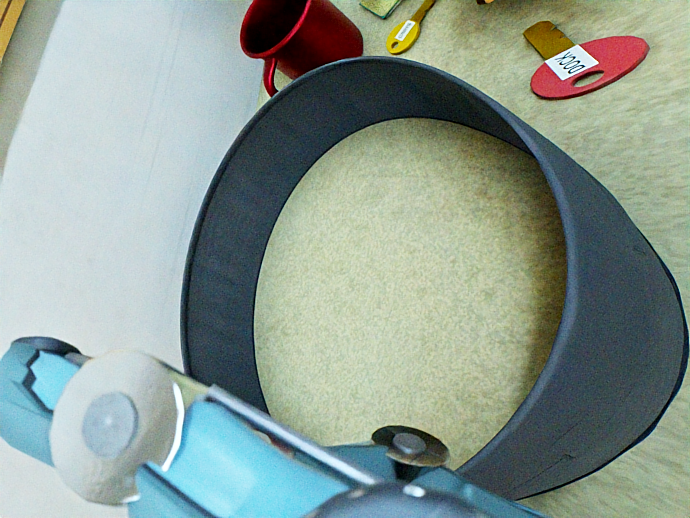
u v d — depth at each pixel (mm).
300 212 366
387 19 311
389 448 72
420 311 241
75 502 407
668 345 143
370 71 251
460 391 204
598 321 127
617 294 130
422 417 219
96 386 55
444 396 211
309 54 325
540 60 210
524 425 129
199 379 325
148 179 423
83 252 402
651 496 152
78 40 393
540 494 167
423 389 224
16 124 376
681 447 150
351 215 314
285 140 349
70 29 390
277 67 357
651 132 174
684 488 149
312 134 342
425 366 227
